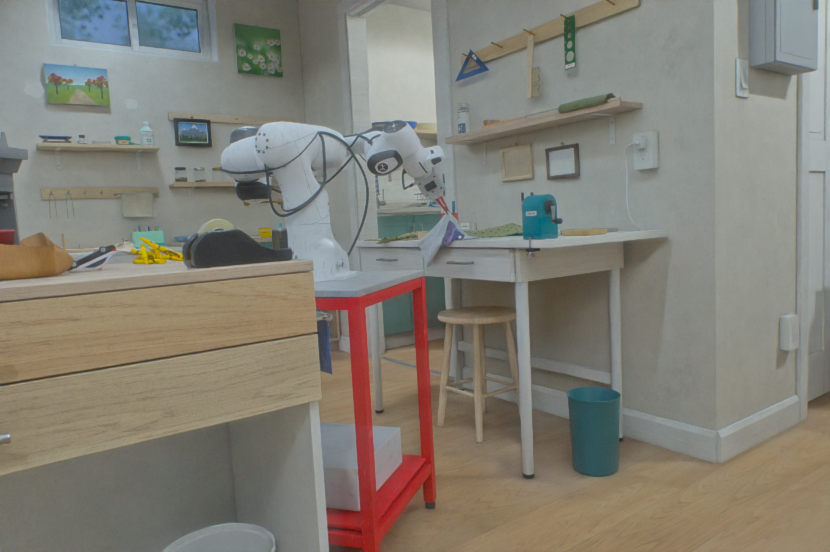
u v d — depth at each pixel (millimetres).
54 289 705
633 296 2083
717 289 1849
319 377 911
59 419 714
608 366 2199
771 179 2019
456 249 1977
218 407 824
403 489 1518
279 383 874
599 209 2163
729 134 1849
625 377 2143
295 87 3967
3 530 1053
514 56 2428
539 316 2455
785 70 1977
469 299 2808
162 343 778
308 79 3929
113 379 746
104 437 743
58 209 3218
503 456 2030
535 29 2304
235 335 833
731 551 1402
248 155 1531
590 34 2122
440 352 3677
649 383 2065
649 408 2075
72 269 899
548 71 2292
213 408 820
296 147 1400
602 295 2189
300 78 3984
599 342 2221
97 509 1138
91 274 834
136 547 1181
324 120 3804
